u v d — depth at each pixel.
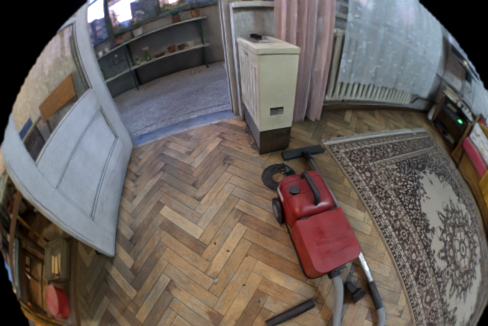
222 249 0.780
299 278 0.699
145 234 0.821
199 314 0.628
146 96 1.730
